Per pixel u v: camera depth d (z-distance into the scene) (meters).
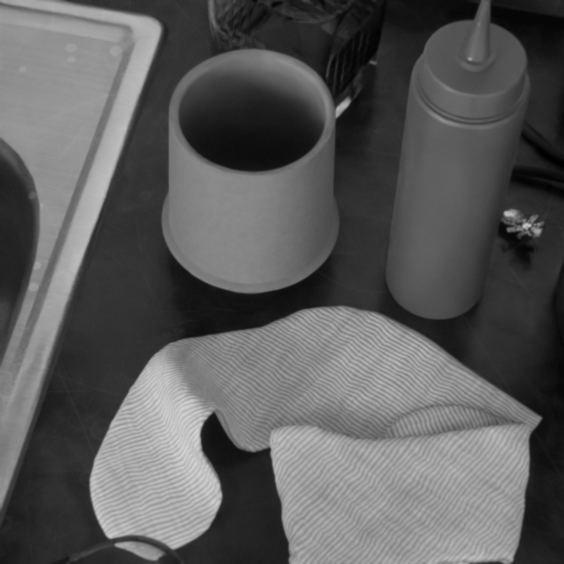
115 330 0.762
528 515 0.710
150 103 0.848
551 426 0.737
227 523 0.704
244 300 0.774
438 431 0.727
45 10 0.881
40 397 0.738
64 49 0.873
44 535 0.699
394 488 0.708
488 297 0.779
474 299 0.766
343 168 0.824
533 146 0.836
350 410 0.736
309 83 0.719
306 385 0.742
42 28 0.882
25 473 0.716
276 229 0.715
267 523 0.704
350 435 0.728
